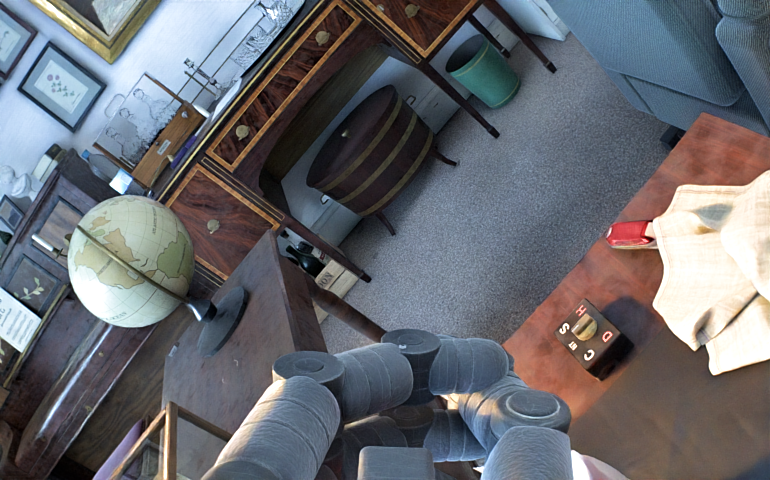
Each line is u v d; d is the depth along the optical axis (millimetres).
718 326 503
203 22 2658
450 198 2614
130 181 2367
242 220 2477
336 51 2320
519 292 1941
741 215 525
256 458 151
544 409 197
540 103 2504
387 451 119
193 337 1613
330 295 1680
